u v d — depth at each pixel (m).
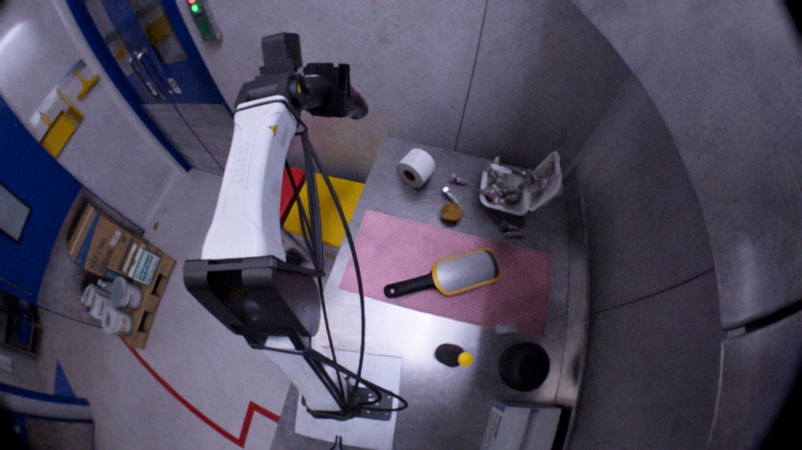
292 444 0.383
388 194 0.707
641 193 0.407
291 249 1.327
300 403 0.429
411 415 0.428
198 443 0.859
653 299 0.304
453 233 0.639
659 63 0.114
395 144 0.801
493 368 0.471
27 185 0.444
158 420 0.872
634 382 0.265
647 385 0.230
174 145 1.659
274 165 0.235
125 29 0.636
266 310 0.179
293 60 0.300
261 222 0.190
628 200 0.453
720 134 0.062
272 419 1.031
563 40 0.426
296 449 0.377
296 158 1.207
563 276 0.567
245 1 0.521
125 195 1.410
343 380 0.343
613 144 0.540
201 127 1.295
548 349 0.478
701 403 0.099
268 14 0.559
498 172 0.702
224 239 0.175
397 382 0.458
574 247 0.574
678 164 0.292
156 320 1.266
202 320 1.308
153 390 0.988
